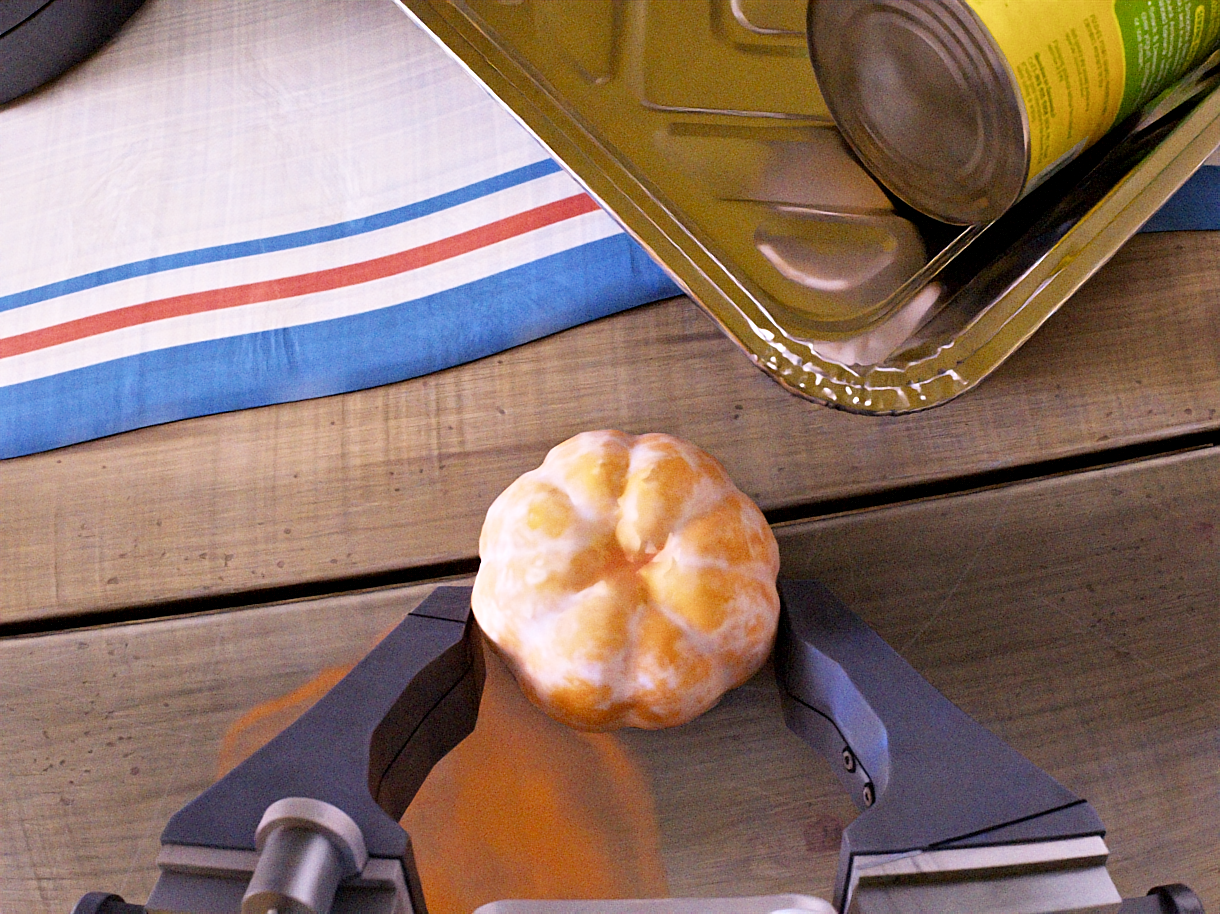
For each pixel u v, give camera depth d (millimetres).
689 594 175
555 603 176
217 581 236
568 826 218
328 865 122
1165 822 212
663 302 251
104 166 269
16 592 237
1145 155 197
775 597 189
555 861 216
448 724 187
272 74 274
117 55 280
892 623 228
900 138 231
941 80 202
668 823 218
